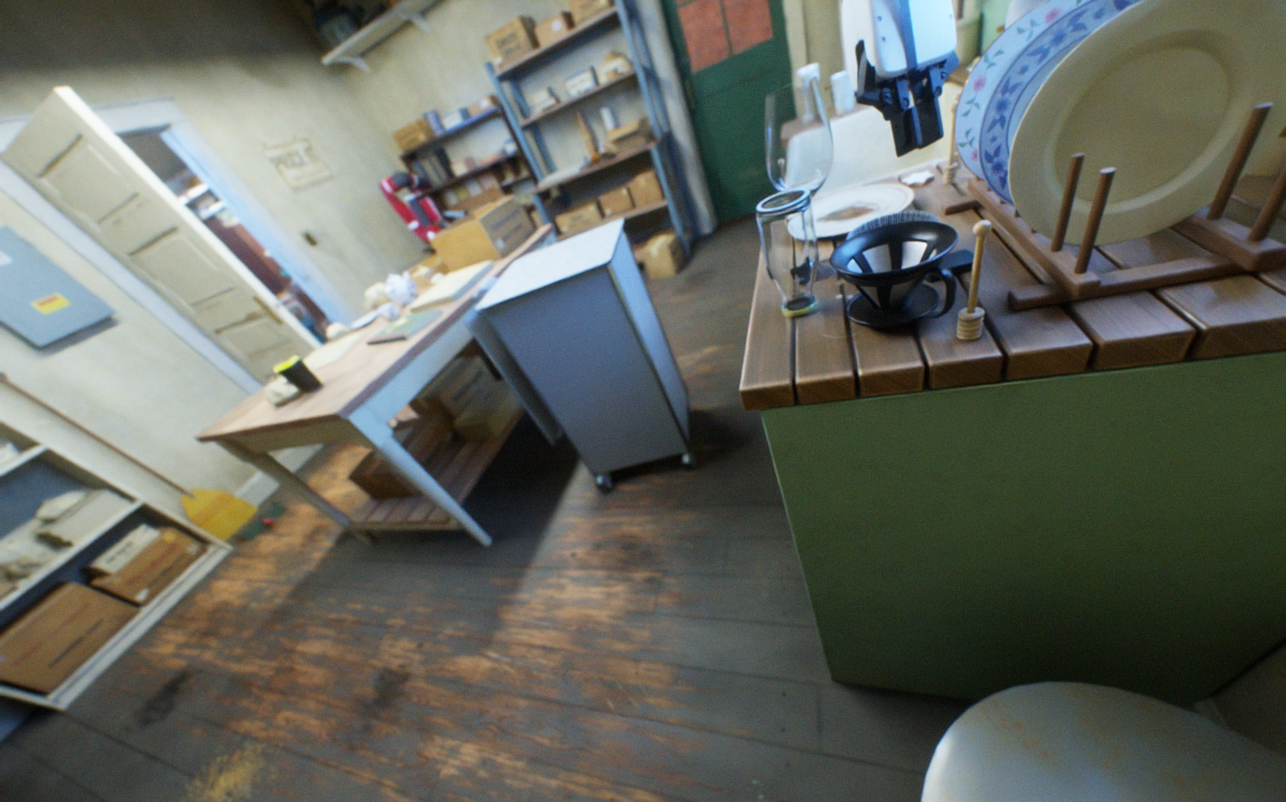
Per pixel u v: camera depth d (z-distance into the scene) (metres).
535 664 1.308
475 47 3.303
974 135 0.544
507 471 2.137
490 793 1.087
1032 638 0.687
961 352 0.400
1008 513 0.509
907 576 0.646
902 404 0.438
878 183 0.797
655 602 1.324
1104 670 0.704
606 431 1.588
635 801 0.972
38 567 1.962
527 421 2.443
